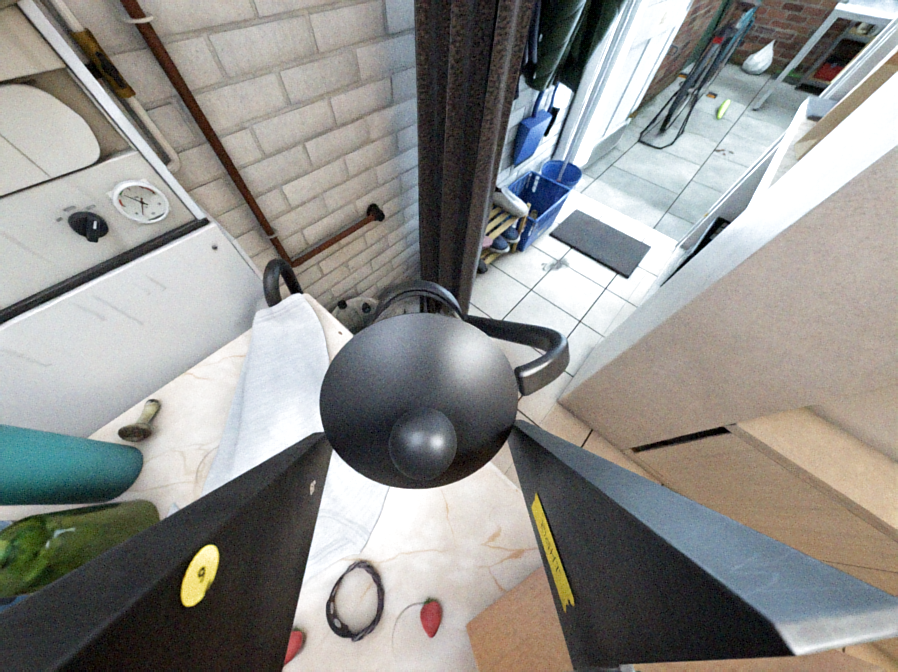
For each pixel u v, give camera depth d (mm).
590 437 1294
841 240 447
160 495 363
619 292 1740
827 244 460
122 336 441
